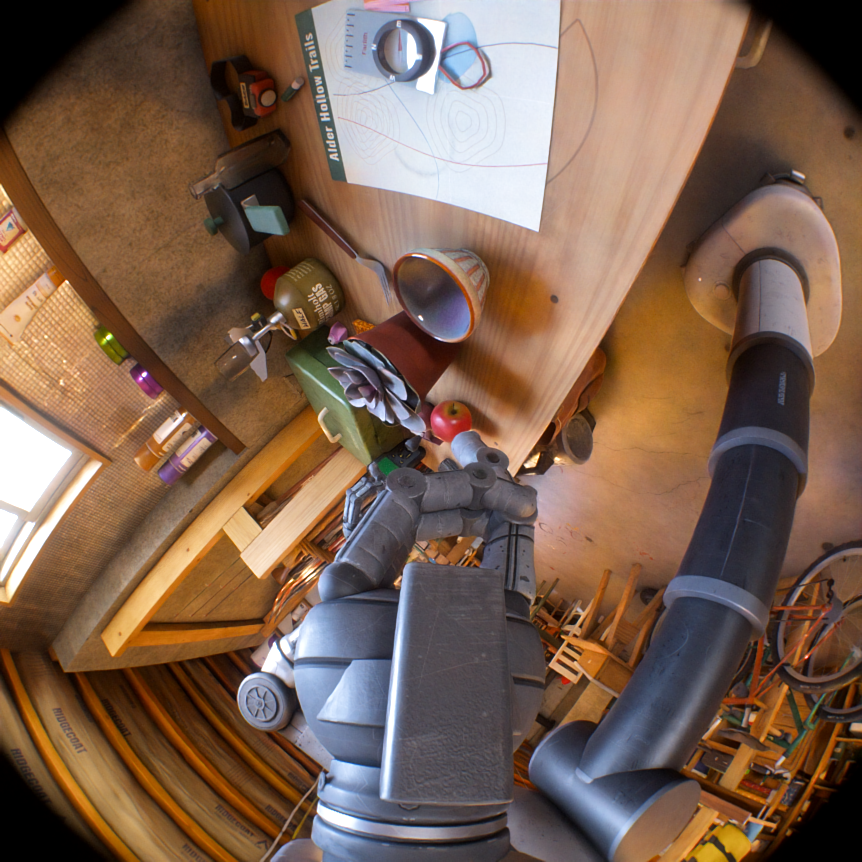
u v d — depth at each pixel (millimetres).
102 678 738
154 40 158
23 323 283
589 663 2134
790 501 241
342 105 232
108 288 370
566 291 262
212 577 1104
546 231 232
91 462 601
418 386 367
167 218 387
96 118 186
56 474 531
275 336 762
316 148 299
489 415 498
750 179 496
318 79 215
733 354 405
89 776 342
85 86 137
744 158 468
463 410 501
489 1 104
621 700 225
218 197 339
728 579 222
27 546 486
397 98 202
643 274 942
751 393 324
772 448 271
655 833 113
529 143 182
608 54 103
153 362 533
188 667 1249
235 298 604
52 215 223
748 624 202
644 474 1626
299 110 261
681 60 82
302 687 56
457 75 163
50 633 570
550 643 3597
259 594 1554
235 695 1371
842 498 766
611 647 2037
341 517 1502
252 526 863
